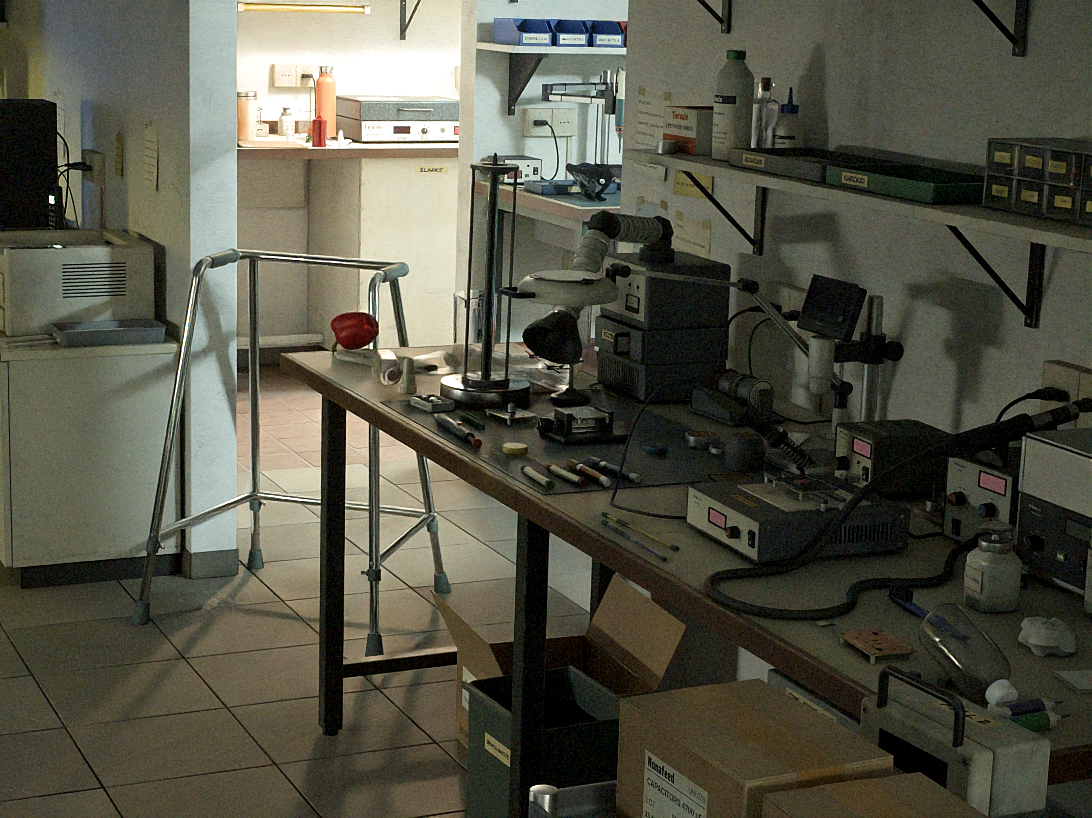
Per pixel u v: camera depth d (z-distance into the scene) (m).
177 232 5.150
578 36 6.114
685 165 3.582
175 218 5.159
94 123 5.912
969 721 1.738
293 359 4.012
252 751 4.100
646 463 3.242
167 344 5.118
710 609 2.537
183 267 5.117
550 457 3.261
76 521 5.113
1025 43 3.099
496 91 6.316
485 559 5.491
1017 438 2.773
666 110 3.764
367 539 5.646
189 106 4.985
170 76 5.124
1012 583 2.528
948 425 3.332
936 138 3.317
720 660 4.065
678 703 1.744
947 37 3.275
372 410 3.604
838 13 3.553
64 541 5.111
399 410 3.572
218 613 4.962
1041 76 3.070
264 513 5.879
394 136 7.578
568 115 6.400
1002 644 2.411
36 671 4.517
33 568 5.102
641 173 4.240
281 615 4.963
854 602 2.524
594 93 6.456
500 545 5.631
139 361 5.099
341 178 7.615
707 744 1.653
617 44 6.173
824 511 2.740
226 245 5.092
